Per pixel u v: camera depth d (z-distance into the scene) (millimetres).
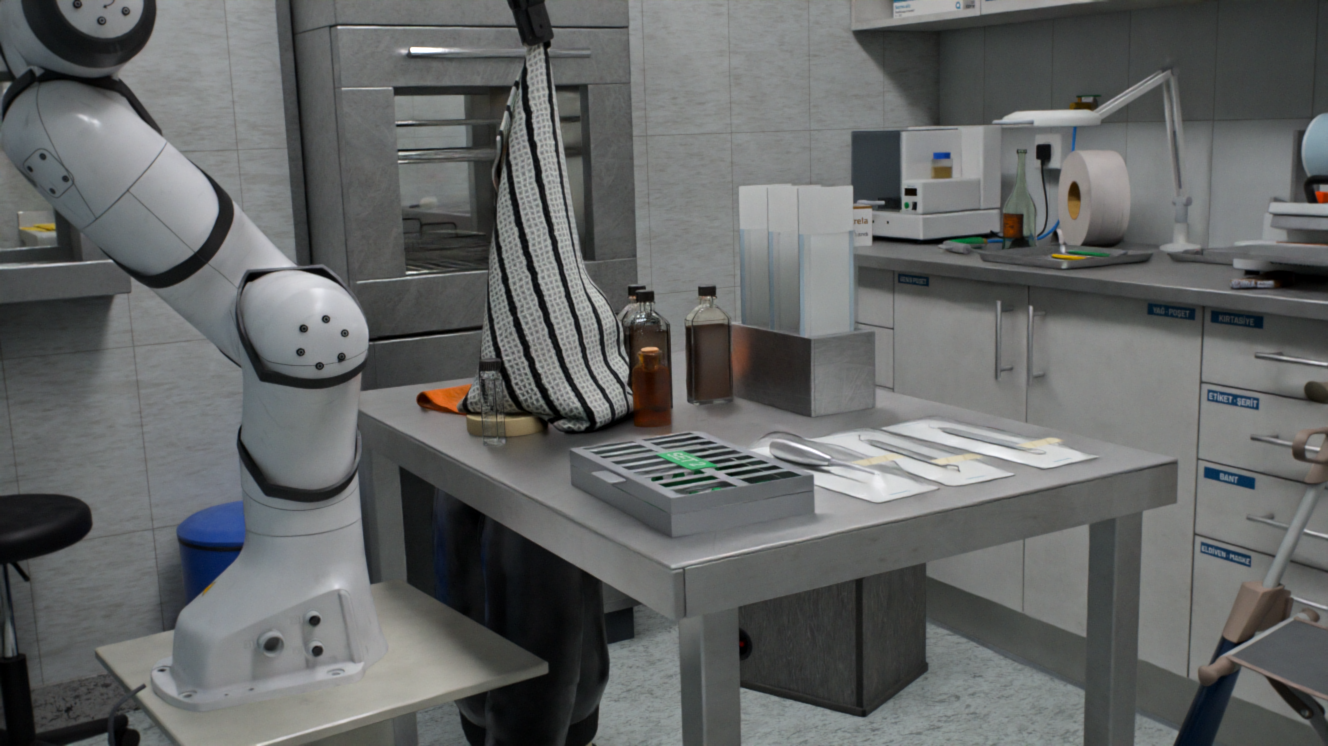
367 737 1366
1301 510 1717
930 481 1269
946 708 2930
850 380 1574
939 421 1512
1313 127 2668
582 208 3258
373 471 1771
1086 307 2775
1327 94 2909
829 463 1300
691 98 3521
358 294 2851
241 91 2961
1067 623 2930
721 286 3653
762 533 1125
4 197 5466
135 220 1202
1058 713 2889
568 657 2292
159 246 1216
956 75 3860
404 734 1848
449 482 1440
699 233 3594
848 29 3735
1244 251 2501
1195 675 2654
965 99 3841
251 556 1330
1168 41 3237
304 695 1294
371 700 1278
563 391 1500
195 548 2818
